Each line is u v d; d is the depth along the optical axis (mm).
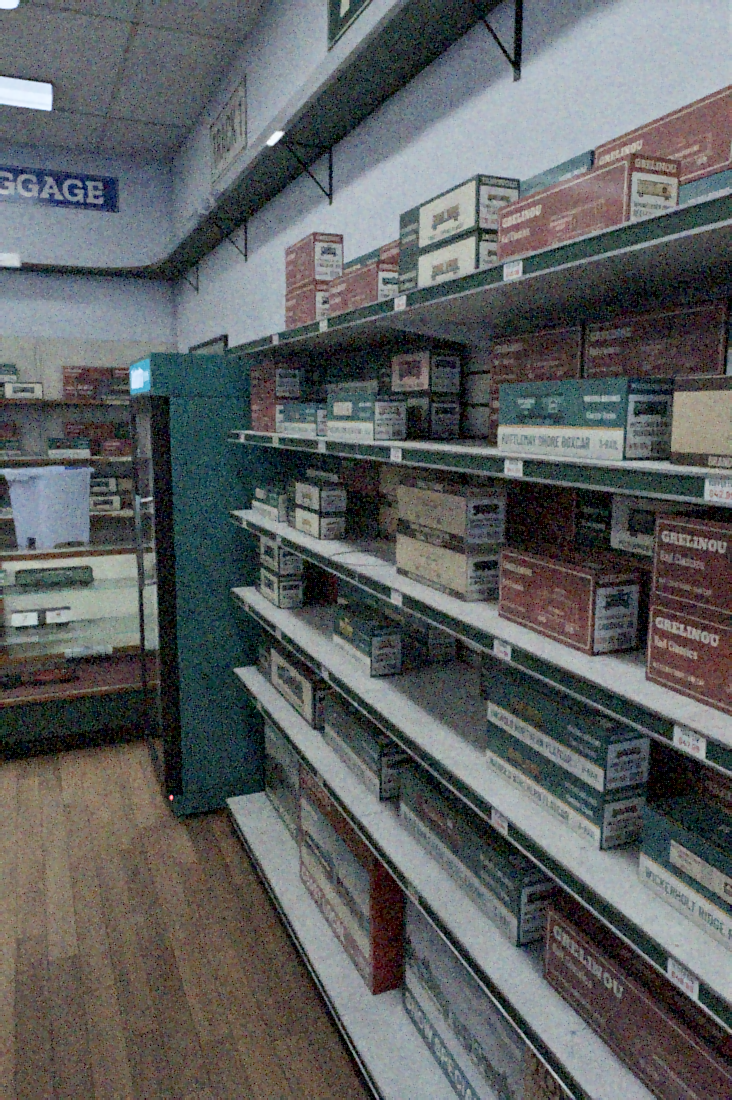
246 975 2247
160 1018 2086
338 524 2223
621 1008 1159
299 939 2213
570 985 1268
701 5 1273
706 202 830
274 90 3283
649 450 1084
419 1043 1850
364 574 1735
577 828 1208
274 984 2212
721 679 936
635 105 1418
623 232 945
